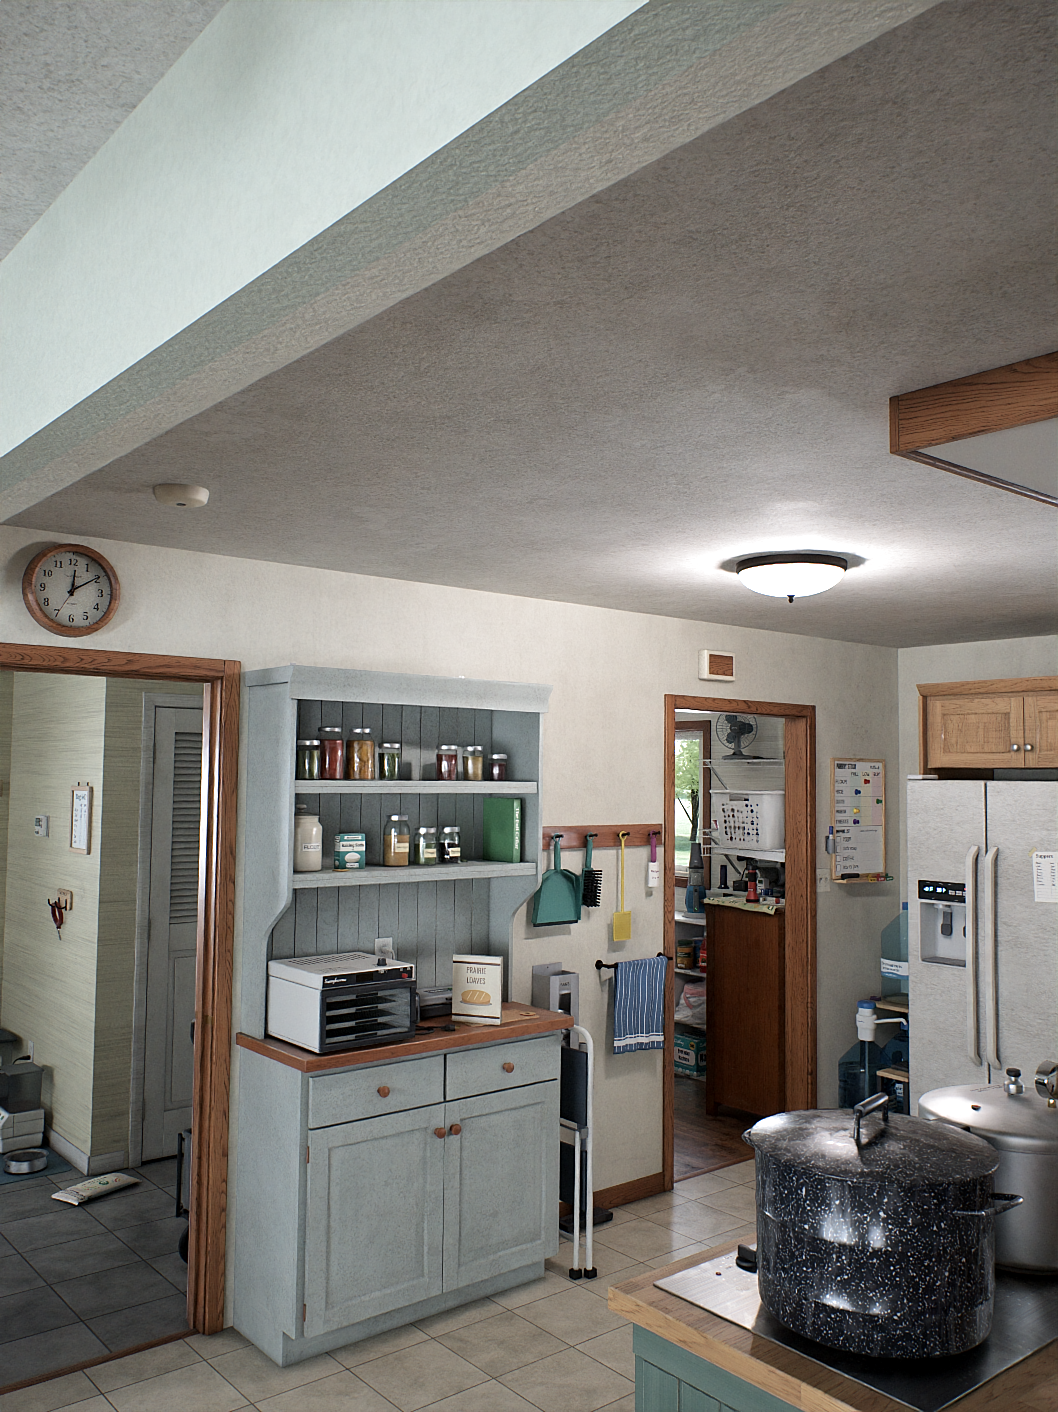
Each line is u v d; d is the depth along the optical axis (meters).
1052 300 1.689
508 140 0.767
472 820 4.322
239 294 1.020
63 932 5.408
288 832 3.531
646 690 4.956
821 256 1.556
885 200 1.403
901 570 3.877
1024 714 4.985
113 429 1.427
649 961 4.796
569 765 4.660
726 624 5.289
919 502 2.926
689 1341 1.753
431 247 0.924
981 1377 1.608
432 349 1.912
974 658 5.840
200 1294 3.628
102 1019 5.069
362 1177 3.499
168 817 5.294
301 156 0.931
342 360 1.968
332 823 3.945
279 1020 3.596
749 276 1.620
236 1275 3.655
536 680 4.568
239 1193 3.666
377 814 4.060
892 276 1.615
